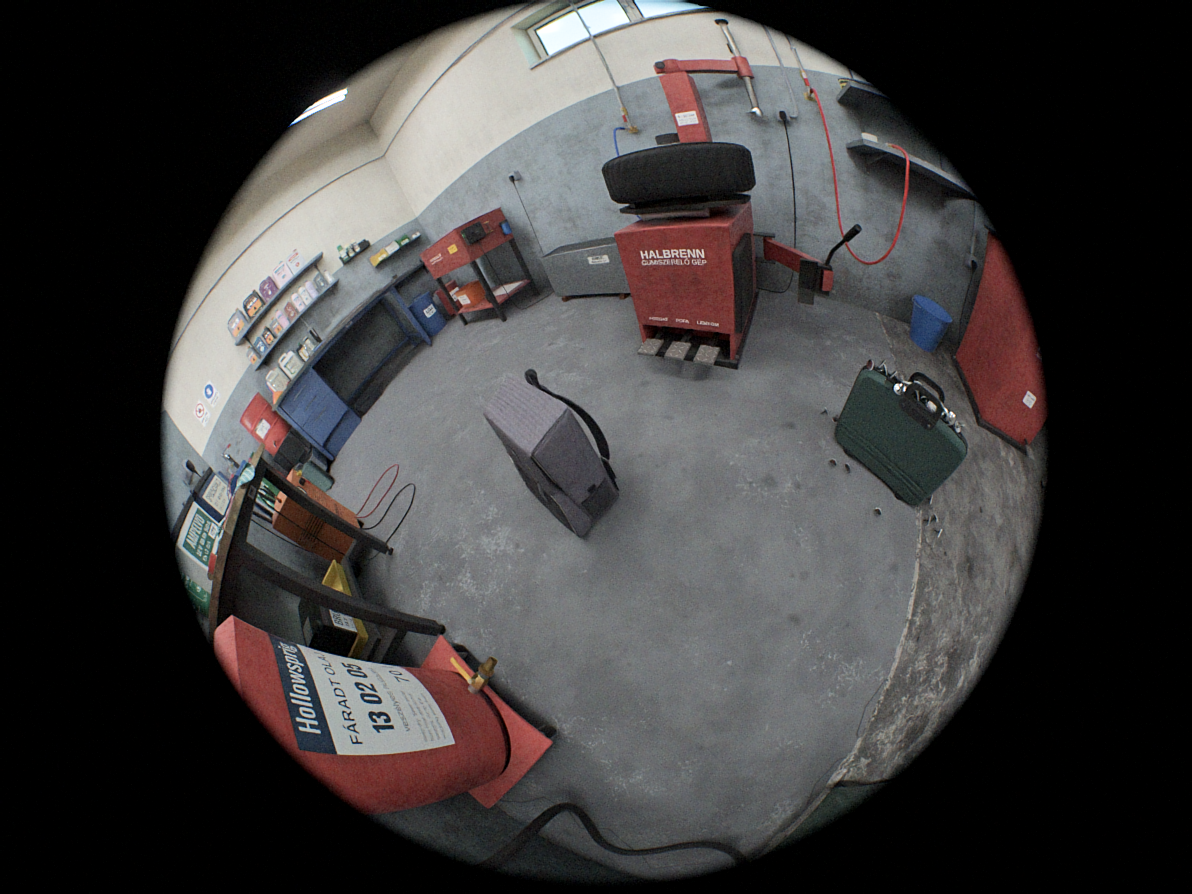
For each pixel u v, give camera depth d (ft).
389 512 3.898
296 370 5.269
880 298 3.177
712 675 1.626
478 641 2.278
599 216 5.293
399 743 0.562
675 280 3.025
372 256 6.286
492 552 2.928
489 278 8.931
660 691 1.657
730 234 2.227
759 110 1.639
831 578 1.735
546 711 1.708
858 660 1.161
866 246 2.660
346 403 6.955
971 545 0.951
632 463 3.144
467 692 1.422
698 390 3.523
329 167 2.802
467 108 2.960
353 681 0.705
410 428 5.340
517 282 7.704
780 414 2.921
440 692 1.214
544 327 6.063
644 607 2.173
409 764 0.483
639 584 2.317
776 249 3.409
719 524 2.432
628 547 2.568
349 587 2.227
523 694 1.848
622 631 2.085
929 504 1.550
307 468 4.613
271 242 2.581
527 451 1.837
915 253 1.929
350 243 5.554
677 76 1.431
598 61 1.667
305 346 5.592
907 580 1.317
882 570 1.523
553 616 2.318
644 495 2.860
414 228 7.467
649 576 2.337
